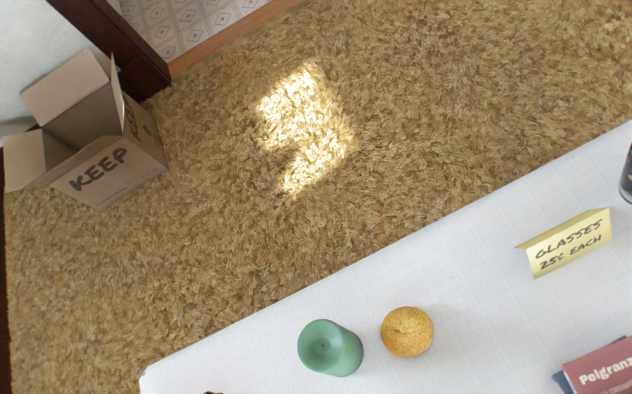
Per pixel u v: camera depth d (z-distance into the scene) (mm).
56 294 1961
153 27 2414
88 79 1906
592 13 1647
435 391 679
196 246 1817
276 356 776
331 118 1836
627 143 721
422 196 1595
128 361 1724
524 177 762
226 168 1911
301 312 791
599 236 662
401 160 1672
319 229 1676
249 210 1800
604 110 1509
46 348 1874
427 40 1838
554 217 716
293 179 1798
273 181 1820
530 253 651
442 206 1568
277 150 1867
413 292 744
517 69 1656
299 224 1707
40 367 1853
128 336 1767
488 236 738
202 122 2053
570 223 662
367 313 755
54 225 2126
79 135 2062
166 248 1861
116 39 1916
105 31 1870
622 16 1605
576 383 580
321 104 1877
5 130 2089
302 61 2001
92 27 1836
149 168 1955
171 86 2195
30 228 2167
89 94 1920
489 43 1737
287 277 1646
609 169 716
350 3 2040
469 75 1711
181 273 1795
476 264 728
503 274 710
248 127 1957
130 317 1795
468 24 1797
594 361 583
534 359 653
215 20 2274
